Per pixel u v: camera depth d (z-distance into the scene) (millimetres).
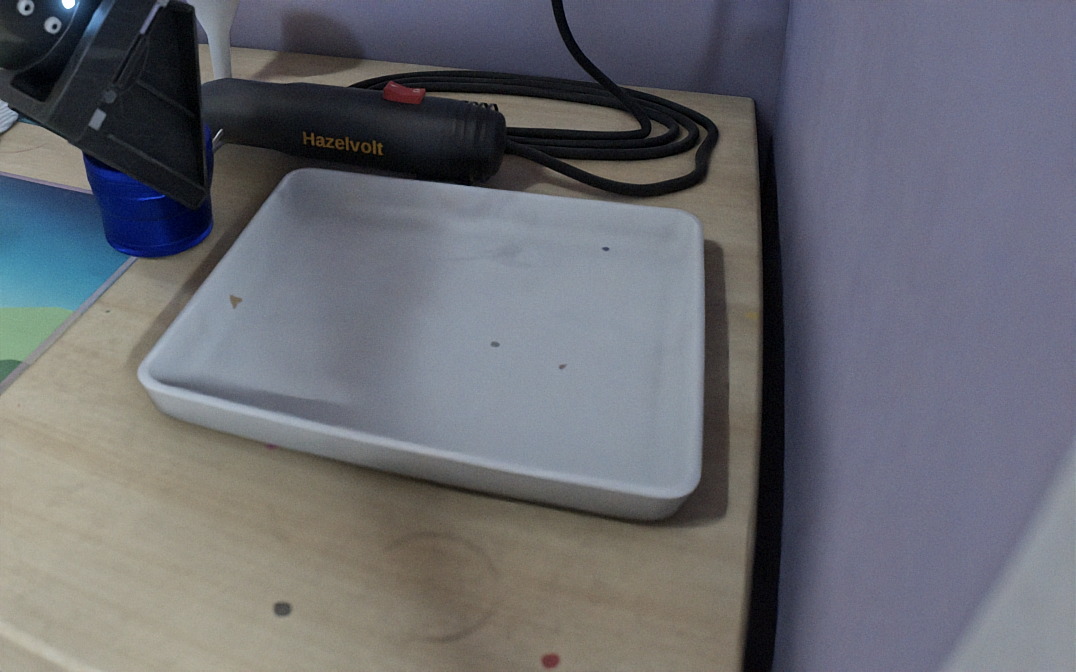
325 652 233
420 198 428
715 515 245
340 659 230
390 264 401
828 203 291
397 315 367
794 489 254
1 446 333
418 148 446
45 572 274
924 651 113
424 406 316
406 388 326
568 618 226
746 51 486
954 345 138
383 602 246
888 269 196
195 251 441
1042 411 96
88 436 333
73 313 405
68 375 368
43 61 373
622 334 329
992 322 122
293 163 508
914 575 129
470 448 292
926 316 159
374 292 384
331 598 251
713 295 342
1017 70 125
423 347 346
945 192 159
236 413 308
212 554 274
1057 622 59
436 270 391
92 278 429
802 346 296
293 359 352
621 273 363
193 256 437
